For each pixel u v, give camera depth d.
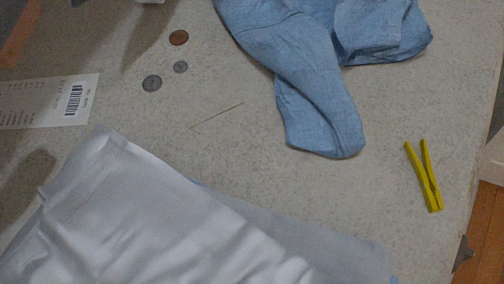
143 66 0.445
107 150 0.356
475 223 1.201
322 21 0.440
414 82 0.407
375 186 0.354
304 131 0.370
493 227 1.188
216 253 0.310
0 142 0.411
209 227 0.320
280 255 0.305
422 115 0.386
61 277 0.311
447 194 0.344
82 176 0.351
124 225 0.326
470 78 0.404
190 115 0.407
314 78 0.362
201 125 0.400
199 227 0.321
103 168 0.352
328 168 0.367
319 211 0.347
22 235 0.335
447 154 0.363
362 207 0.346
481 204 1.230
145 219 0.328
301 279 0.294
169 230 0.322
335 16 0.387
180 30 0.465
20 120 0.423
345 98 0.353
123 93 0.428
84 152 0.361
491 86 0.399
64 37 0.482
